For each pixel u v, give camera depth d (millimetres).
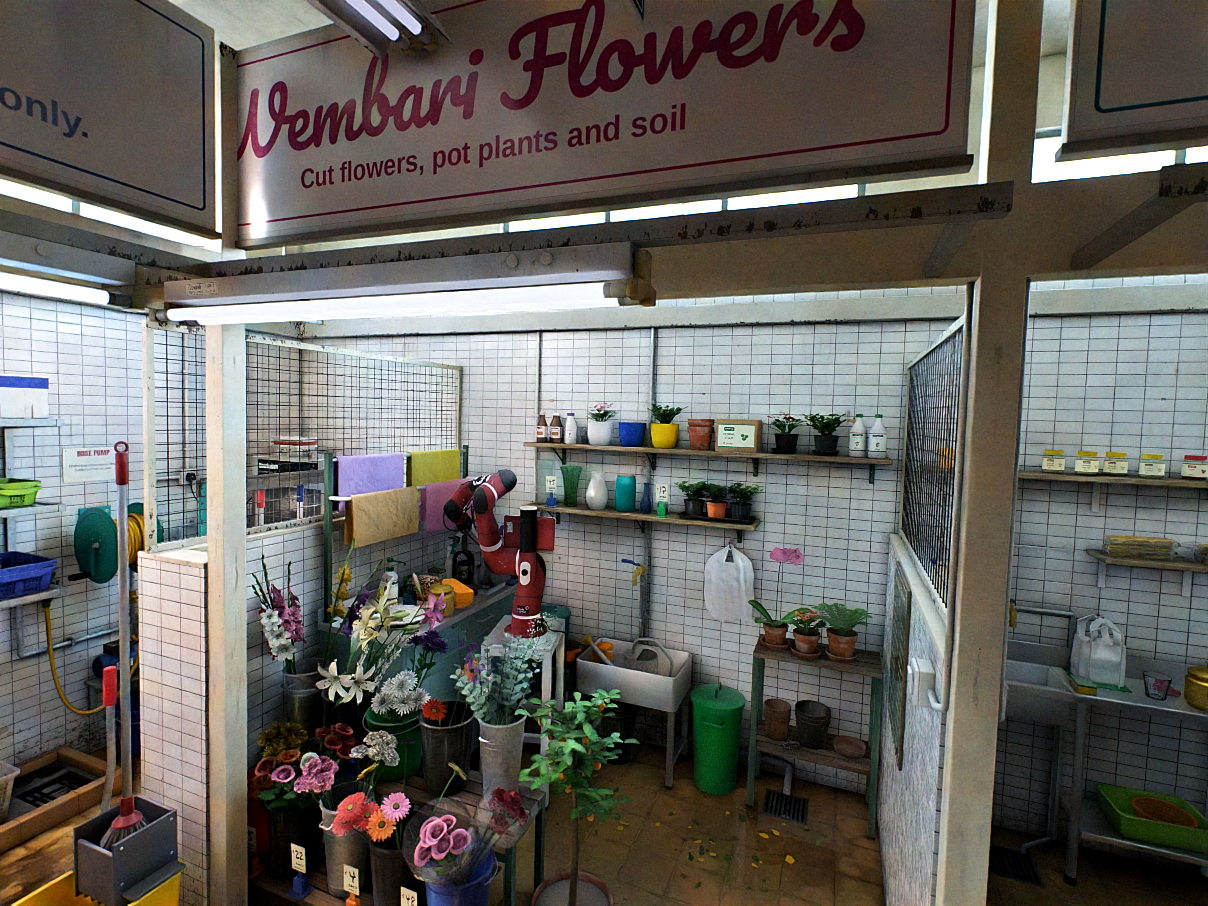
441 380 3740
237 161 1910
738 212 962
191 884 2039
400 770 2221
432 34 1558
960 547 1262
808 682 2990
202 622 1964
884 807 2446
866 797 2831
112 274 1226
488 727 2041
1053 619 2598
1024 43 1157
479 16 1562
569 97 1476
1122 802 2477
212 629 1962
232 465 1942
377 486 2900
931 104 1189
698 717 2892
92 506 3042
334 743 2132
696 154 1366
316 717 2438
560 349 3426
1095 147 1087
